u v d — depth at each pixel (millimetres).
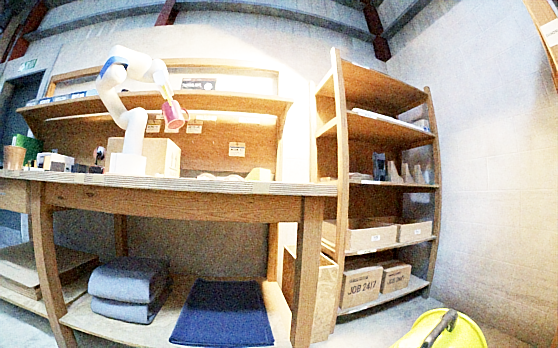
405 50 1374
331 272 854
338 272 906
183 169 1212
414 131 1103
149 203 530
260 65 1315
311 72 1491
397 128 1102
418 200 1369
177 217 546
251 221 589
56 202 445
